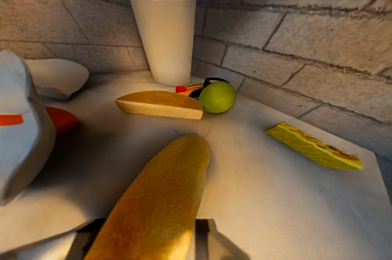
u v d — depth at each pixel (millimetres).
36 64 180
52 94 151
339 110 207
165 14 147
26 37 166
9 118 91
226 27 245
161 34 167
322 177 128
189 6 152
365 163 155
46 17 163
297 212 97
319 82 201
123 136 131
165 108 152
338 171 138
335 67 177
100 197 85
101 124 140
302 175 126
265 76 254
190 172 74
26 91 58
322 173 132
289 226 88
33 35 168
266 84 264
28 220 71
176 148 90
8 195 58
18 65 68
